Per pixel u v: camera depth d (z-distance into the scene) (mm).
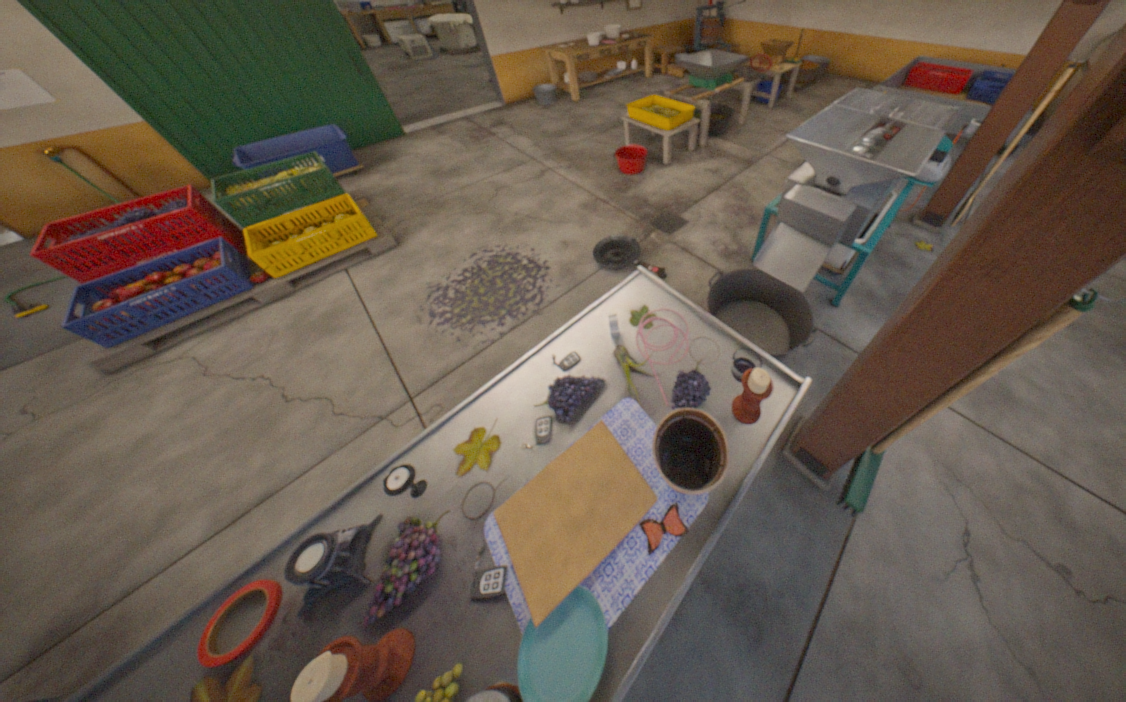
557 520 788
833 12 5462
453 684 600
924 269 2309
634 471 863
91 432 1545
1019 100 1966
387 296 2146
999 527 1280
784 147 3733
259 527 1288
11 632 1092
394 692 610
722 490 836
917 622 1101
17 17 2214
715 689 1003
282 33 2997
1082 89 481
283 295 2146
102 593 1157
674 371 1072
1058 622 1100
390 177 3270
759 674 1023
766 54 4486
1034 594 1147
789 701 986
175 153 2916
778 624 1099
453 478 857
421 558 709
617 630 665
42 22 2235
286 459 1460
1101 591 1152
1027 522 1291
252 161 3018
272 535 1270
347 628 668
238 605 692
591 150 3694
